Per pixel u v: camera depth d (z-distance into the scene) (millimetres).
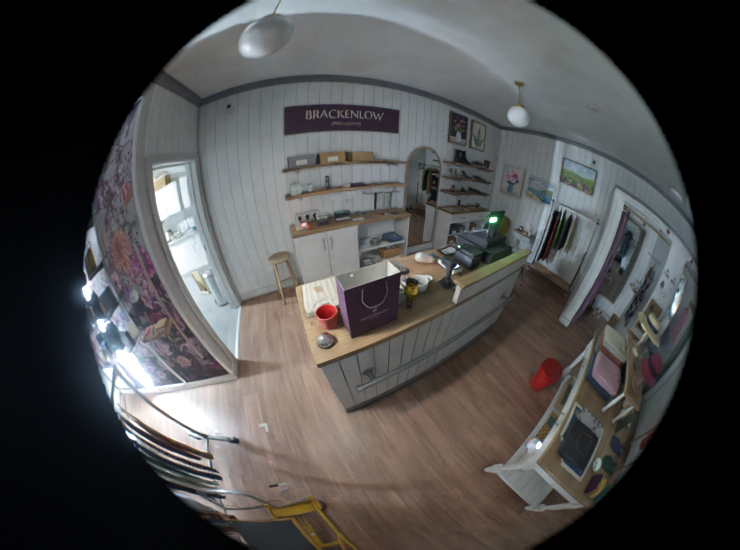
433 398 1413
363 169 2264
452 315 1194
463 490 684
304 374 1527
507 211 3650
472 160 3062
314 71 1106
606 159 1243
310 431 1090
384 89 1702
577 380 787
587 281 1603
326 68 1093
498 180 3570
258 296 2345
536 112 1433
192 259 2444
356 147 2048
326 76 1275
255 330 1859
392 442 1088
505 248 1535
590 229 2054
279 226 2087
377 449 1034
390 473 865
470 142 2785
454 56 818
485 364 1671
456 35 495
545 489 357
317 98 1444
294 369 1553
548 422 881
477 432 1106
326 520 397
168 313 648
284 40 227
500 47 471
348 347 829
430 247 3688
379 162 2097
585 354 968
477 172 3290
